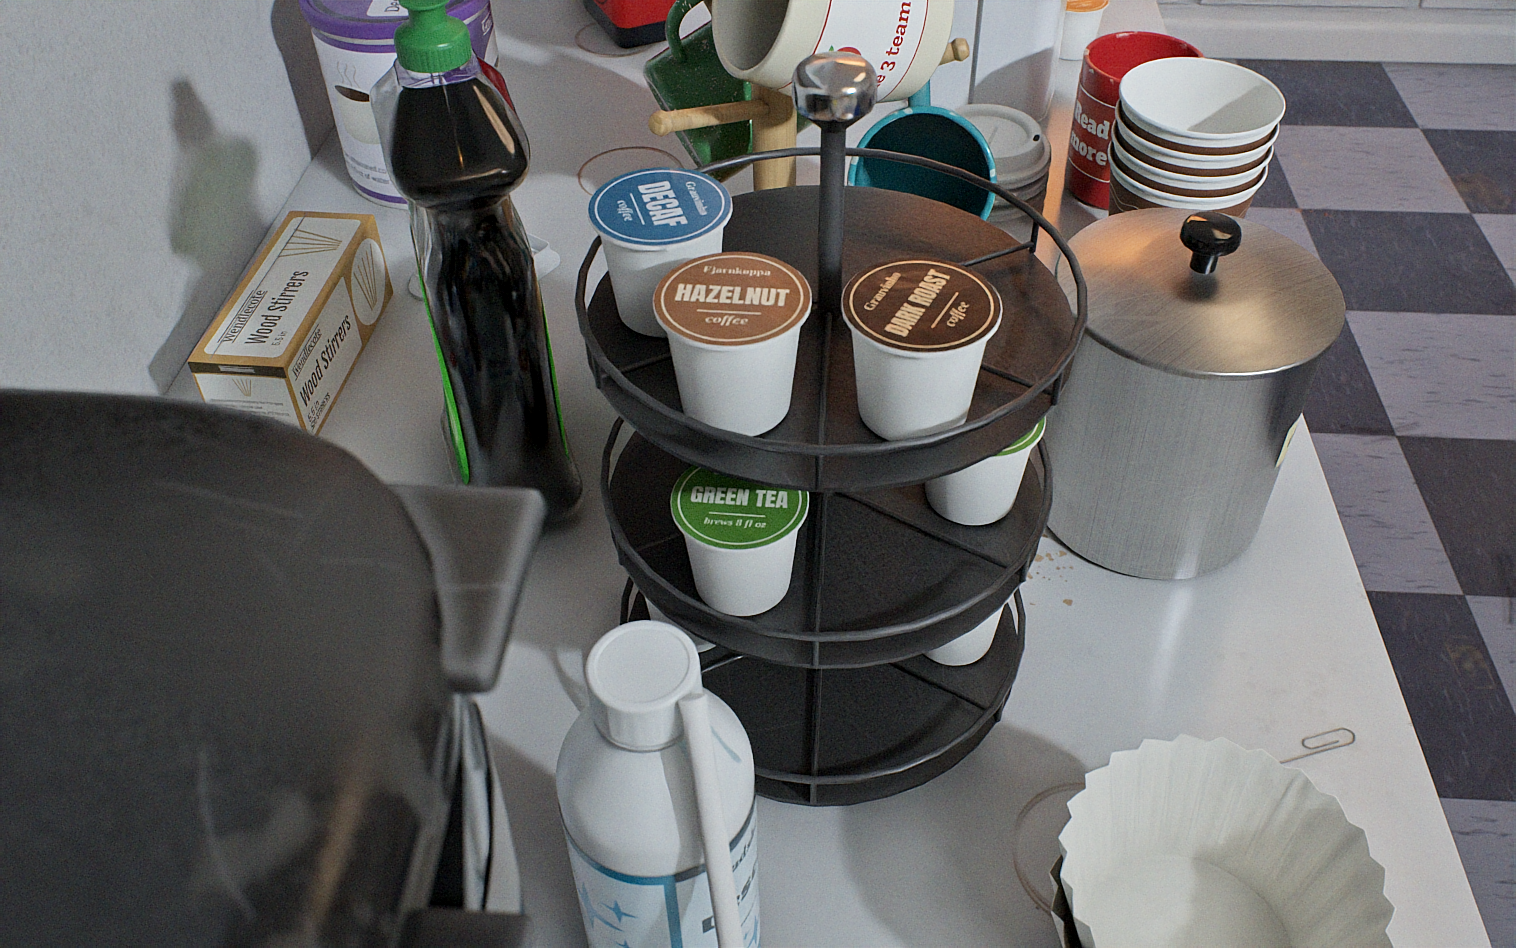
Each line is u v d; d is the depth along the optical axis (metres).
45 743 0.173
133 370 0.740
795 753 0.554
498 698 0.608
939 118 0.787
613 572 0.666
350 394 0.771
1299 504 0.697
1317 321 0.579
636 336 0.474
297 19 0.939
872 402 0.422
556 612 0.647
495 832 0.230
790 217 0.531
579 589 0.657
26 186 0.638
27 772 0.170
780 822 0.559
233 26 0.843
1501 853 1.411
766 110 0.730
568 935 0.523
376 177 0.905
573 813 0.401
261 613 0.192
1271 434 0.597
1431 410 1.945
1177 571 0.649
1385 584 1.694
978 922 0.525
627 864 0.399
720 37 0.630
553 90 1.048
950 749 0.536
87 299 0.692
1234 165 0.708
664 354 0.458
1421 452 1.878
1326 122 2.582
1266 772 0.489
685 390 0.425
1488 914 1.359
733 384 0.412
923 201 0.539
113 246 0.715
